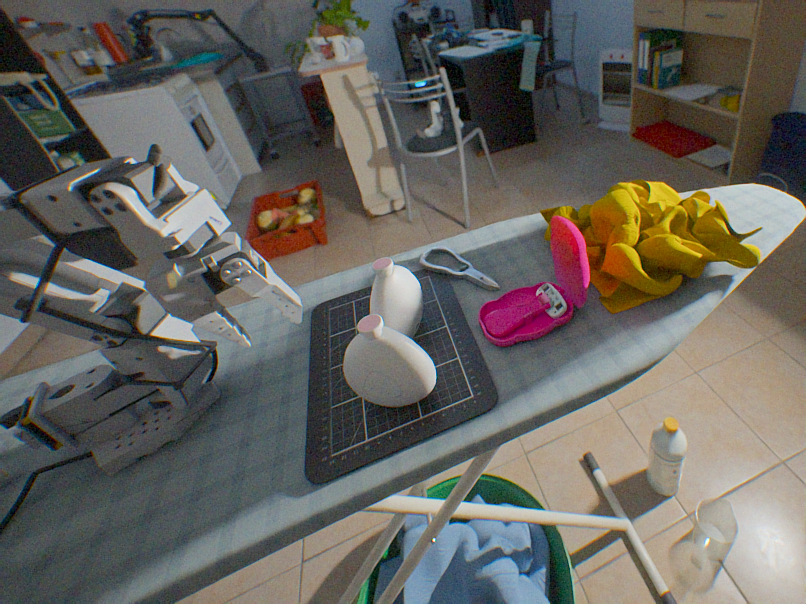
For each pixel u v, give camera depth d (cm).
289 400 41.2
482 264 56.1
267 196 259.7
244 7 382.8
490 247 59.2
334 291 55.1
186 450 38.1
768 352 136.9
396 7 427.3
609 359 40.5
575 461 115.3
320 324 49.6
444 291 51.9
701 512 101.5
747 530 97.5
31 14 256.1
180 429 39.2
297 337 48.6
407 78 418.9
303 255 224.7
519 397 38.2
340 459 35.0
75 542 33.0
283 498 33.2
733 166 217.4
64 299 32.6
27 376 49.2
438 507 65.5
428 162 313.6
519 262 55.4
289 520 31.8
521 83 276.0
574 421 125.3
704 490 105.3
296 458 35.9
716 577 91.3
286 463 35.7
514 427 36.1
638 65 269.0
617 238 47.1
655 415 123.5
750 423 118.0
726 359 136.6
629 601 89.7
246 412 40.6
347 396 40.4
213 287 33.1
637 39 261.0
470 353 43.0
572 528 102.0
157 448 38.4
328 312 51.3
